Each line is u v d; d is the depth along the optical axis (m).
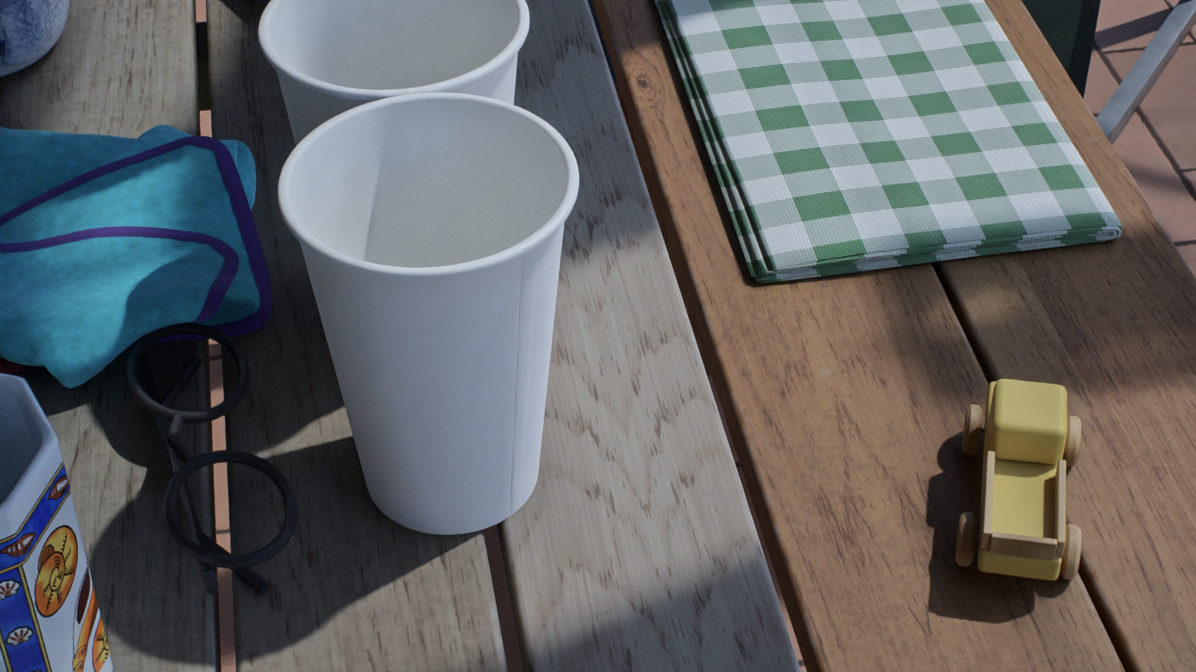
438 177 0.650
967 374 1.149
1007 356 1.160
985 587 1.026
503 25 0.693
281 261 0.772
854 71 1.366
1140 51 2.214
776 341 1.173
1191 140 2.086
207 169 0.773
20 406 0.574
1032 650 0.995
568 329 0.739
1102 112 2.081
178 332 0.720
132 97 0.858
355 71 0.720
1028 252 1.232
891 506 1.071
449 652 0.624
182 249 0.745
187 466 0.658
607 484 0.679
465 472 0.639
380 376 0.609
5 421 0.583
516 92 0.857
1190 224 1.979
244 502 0.674
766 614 0.634
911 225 1.230
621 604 0.638
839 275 1.218
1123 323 1.181
